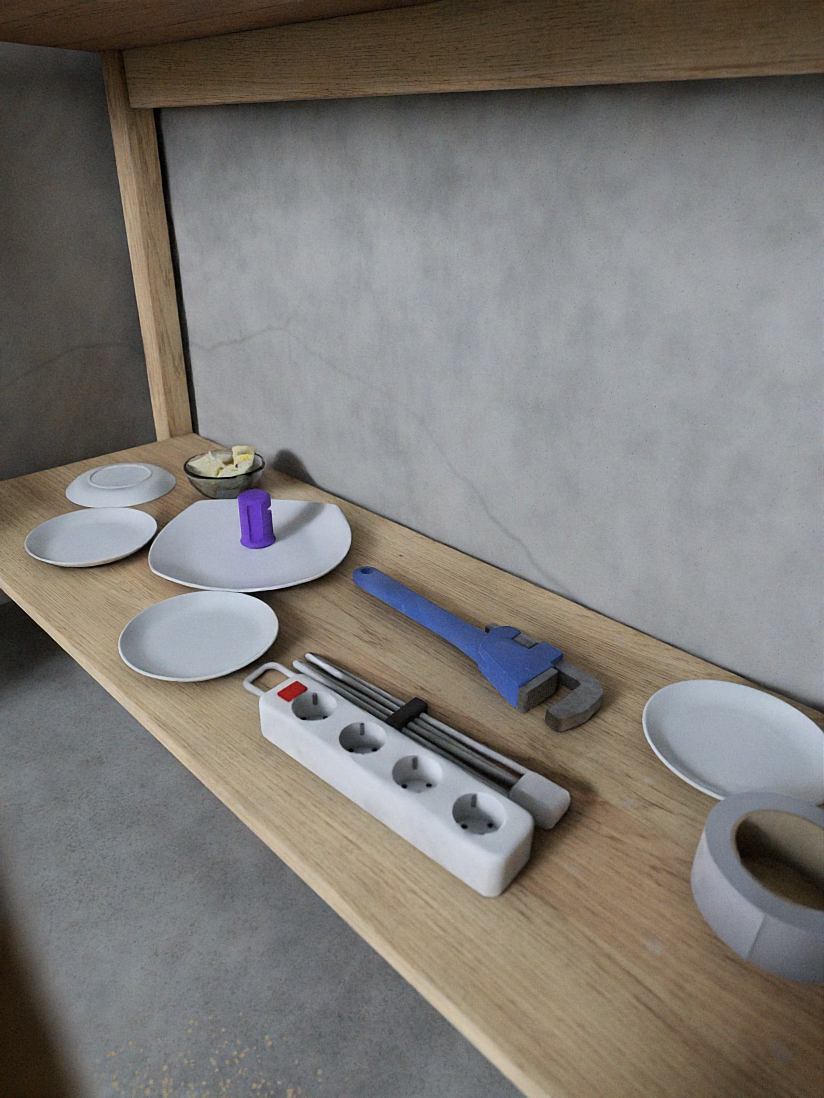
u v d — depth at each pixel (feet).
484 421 2.892
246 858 2.740
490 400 2.836
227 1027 2.205
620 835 1.830
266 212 3.382
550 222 2.413
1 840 2.786
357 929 1.642
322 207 3.120
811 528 2.160
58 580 2.862
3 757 3.169
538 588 2.894
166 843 2.791
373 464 3.450
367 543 3.201
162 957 2.393
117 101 3.552
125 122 3.568
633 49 1.897
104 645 2.489
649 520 2.527
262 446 4.060
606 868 1.743
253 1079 2.082
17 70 3.416
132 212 3.794
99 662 2.405
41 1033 0.234
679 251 2.158
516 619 2.692
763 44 1.700
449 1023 2.230
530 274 2.530
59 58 3.522
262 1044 2.165
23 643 3.909
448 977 1.500
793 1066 1.366
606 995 1.475
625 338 2.366
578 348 2.496
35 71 3.469
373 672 2.392
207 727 2.143
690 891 1.693
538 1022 1.425
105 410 4.300
